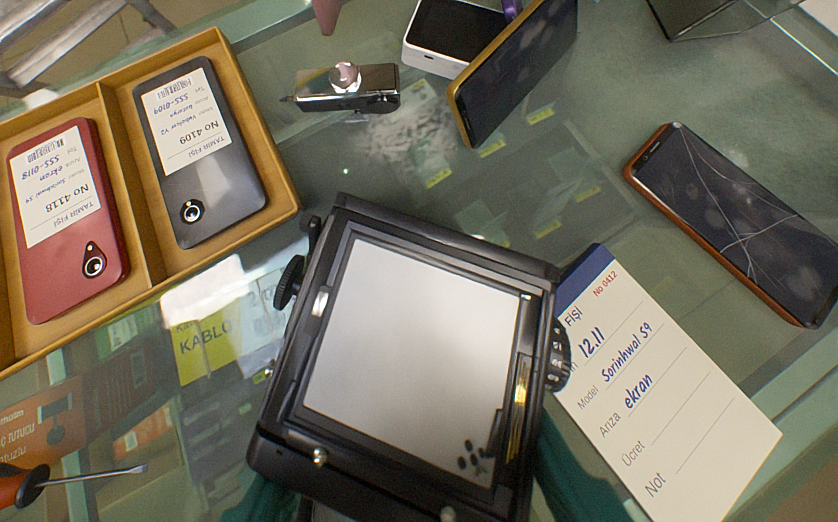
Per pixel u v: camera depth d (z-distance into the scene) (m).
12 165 0.250
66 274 0.222
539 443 0.104
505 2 0.228
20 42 1.463
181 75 0.272
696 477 0.177
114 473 0.183
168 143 0.250
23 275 0.222
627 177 0.237
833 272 0.208
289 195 0.226
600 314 0.205
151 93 0.266
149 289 0.208
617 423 0.186
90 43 1.448
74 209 0.236
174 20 1.476
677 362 0.195
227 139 0.250
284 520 0.107
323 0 0.248
